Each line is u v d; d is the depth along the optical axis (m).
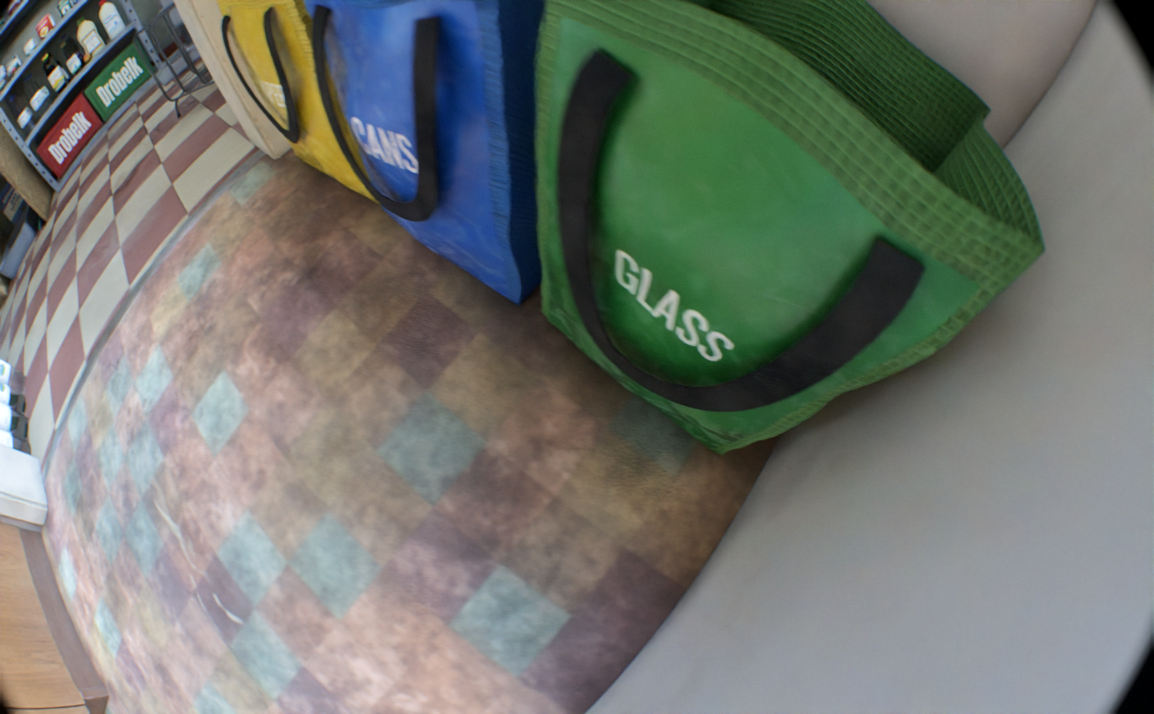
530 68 0.235
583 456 0.418
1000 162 0.098
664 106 0.161
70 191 0.693
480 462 0.413
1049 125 0.097
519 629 0.351
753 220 0.166
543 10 0.208
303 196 0.551
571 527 0.391
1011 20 0.079
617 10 0.135
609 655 0.341
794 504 0.293
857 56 0.211
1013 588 0.063
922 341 0.139
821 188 0.135
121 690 0.212
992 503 0.099
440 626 0.348
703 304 0.222
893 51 0.182
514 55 0.207
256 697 0.284
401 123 0.268
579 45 0.160
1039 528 0.065
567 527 0.391
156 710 0.223
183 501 0.370
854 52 0.210
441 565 0.372
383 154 0.316
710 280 0.205
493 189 0.306
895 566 0.140
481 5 0.165
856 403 0.293
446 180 0.313
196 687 0.268
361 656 0.328
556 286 0.361
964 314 0.117
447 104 0.245
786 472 0.349
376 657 0.329
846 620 0.147
